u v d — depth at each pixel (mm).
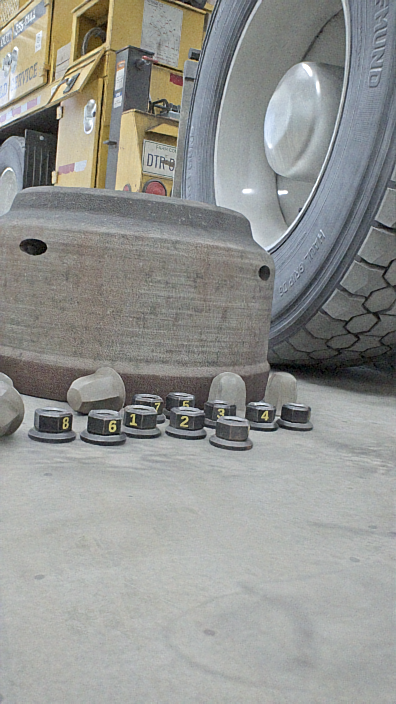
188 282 807
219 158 1627
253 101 1611
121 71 3138
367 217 984
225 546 415
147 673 274
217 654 294
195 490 519
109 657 283
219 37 1594
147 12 3303
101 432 624
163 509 469
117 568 368
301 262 1144
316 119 1278
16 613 310
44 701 250
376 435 798
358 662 299
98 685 263
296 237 1185
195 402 830
